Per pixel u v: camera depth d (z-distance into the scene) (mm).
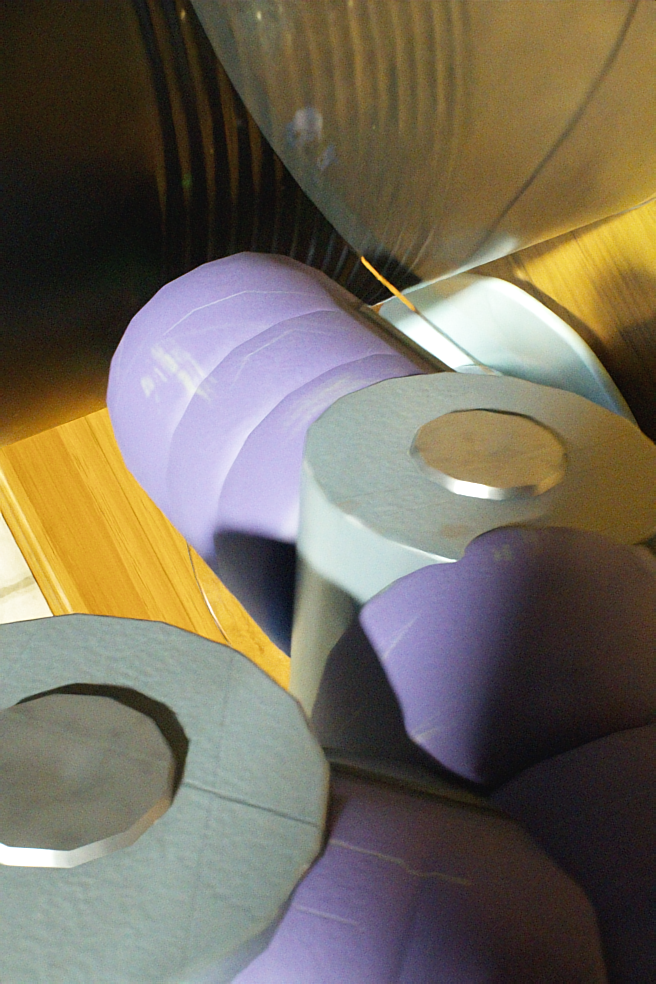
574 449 67
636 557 59
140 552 446
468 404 70
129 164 155
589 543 59
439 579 57
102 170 153
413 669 55
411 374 75
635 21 202
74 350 166
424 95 180
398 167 184
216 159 163
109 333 168
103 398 185
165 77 154
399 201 189
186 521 79
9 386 164
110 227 157
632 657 52
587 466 66
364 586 61
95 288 161
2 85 143
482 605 55
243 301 81
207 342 79
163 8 153
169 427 80
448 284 293
